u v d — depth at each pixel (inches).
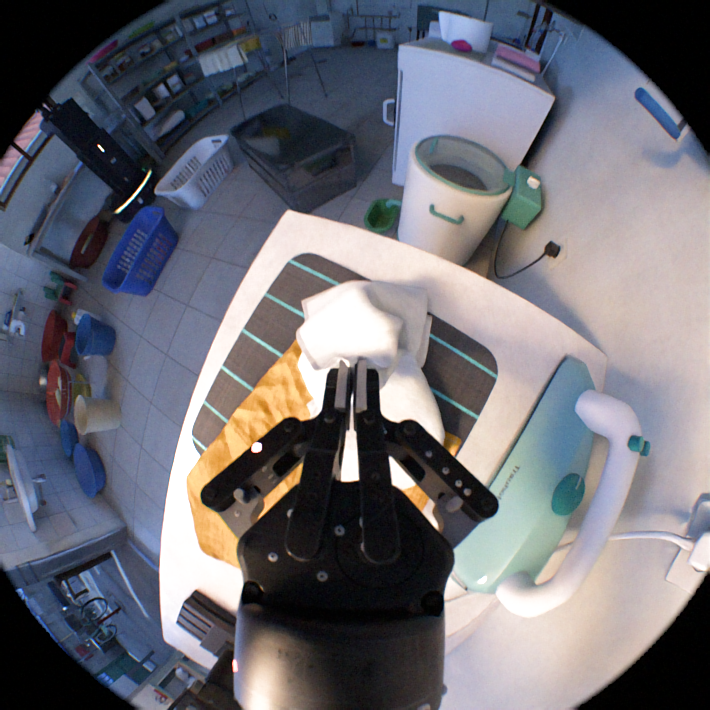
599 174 9.72
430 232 31.22
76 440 42.51
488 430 9.32
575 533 6.74
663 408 4.52
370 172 47.18
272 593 2.27
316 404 9.39
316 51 69.89
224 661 5.05
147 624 33.00
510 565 5.74
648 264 6.11
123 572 37.15
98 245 49.42
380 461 3.65
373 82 55.73
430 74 17.31
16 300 23.44
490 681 3.22
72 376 46.85
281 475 4.38
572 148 13.46
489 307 9.96
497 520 7.04
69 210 35.58
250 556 2.67
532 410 9.01
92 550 24.13
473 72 14.12
